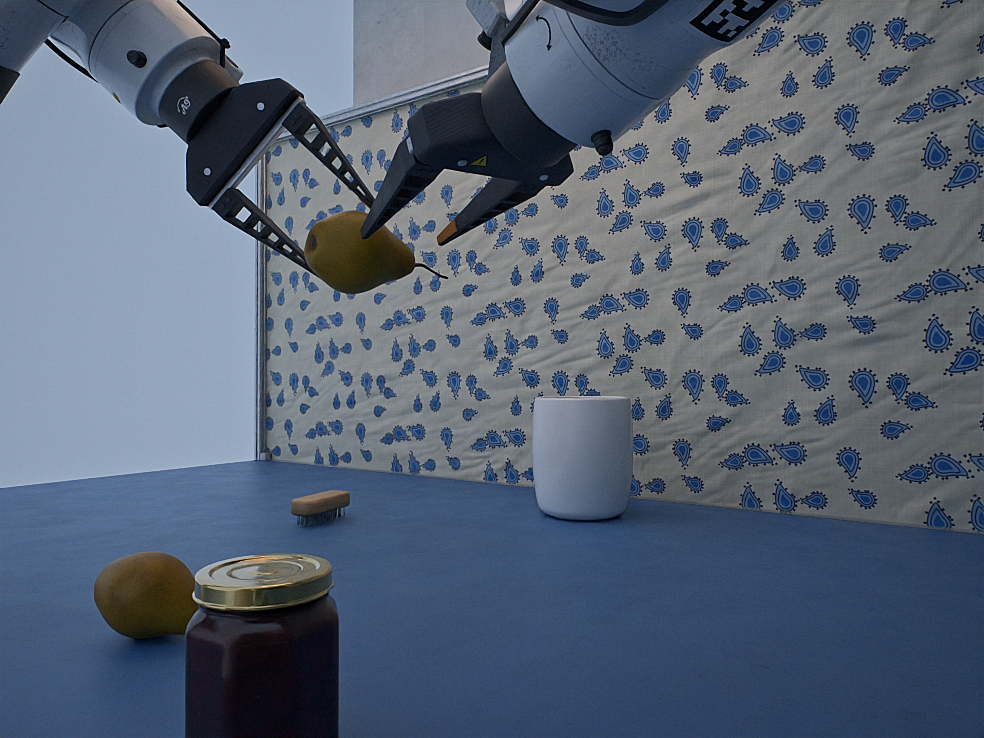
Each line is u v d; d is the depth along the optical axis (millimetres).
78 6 506
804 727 388
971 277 878
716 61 1062
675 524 926
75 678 452
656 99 368
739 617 566
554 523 933
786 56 1005
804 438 987
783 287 1004
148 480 1328
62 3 480
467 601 607
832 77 970
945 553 772
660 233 1110
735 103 1045
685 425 1085
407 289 1414
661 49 338
